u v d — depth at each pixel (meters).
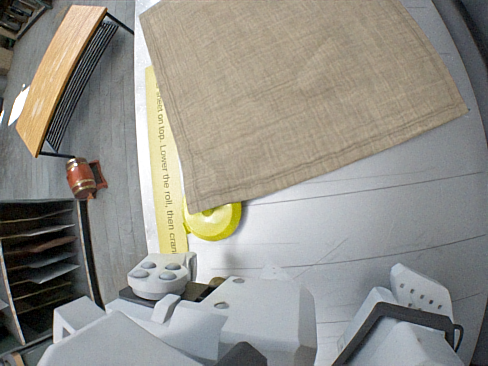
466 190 0.107
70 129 1.919
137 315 0.065
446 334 0.058
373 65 0.136
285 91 0.166
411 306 0.112
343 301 0.148
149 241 0.218
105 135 1.713
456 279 0.107
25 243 1.561
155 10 0.221
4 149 2.696
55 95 1.388
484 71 0.090
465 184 0.107
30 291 1.420
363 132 0.143
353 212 0.148
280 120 0.169
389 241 0.135
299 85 0.162
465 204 0.107
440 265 0.115
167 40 0.212
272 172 0.171
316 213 0.159
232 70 0.183
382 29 0.130
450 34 0.108
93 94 1.799
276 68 0.169
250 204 0.180
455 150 0.111
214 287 0.087
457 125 0.109
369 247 0.142
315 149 0.158
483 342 0.084
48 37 2.311
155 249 0.215
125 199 1.615
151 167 0.217
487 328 0.085
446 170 0.115
